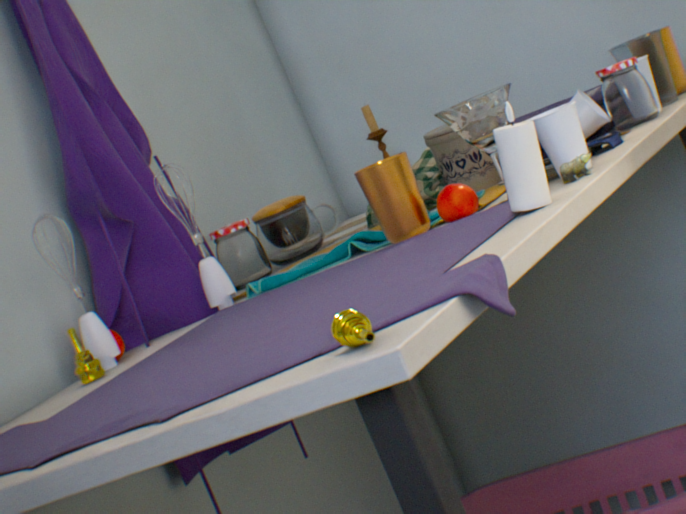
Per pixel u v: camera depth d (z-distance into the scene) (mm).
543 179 1988
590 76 2960
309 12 3125
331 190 3154
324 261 2357
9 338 2179
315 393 1444
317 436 2778
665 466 2857
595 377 3064
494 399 3142
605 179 2095
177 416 1549
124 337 2384
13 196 2293
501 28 3000
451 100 3059
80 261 2373
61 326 2282
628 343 3030
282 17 3146
